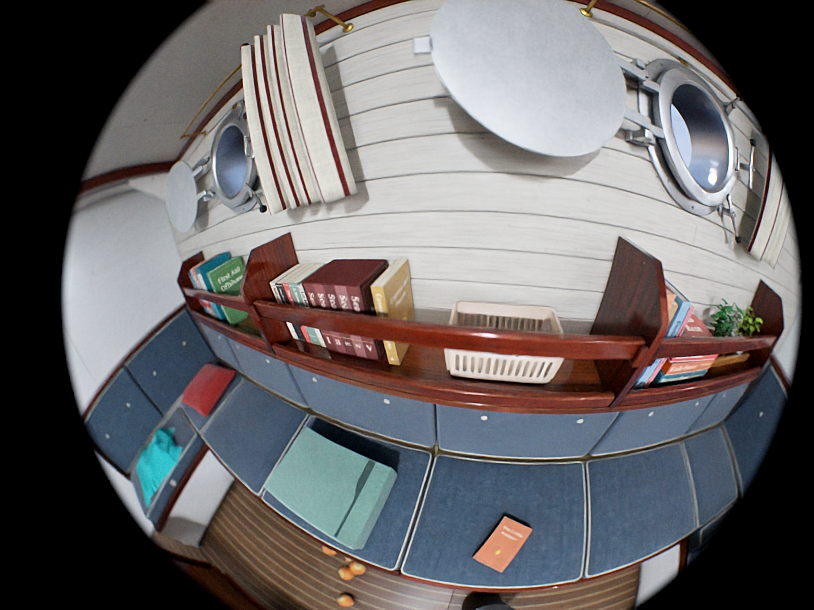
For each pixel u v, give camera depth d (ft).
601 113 0.586
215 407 2.568
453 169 1.184
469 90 0.613
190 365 2.887
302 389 2.603
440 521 1.593
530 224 1.236
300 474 1.743
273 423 2.584
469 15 0.396
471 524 1.530
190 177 1.328
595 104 0.568
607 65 0.426
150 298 2.064
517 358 1.170
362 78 0.940
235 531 1.398
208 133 1.255
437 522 1.584
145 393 1.627
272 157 1.045
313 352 1.644
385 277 1.298
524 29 0.412
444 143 1.111
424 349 1.642
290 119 0.846
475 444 2.131
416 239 1.476
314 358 1.430
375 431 2.516
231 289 1.915
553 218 1.178
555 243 1.248
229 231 1.915
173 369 2.421
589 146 0.686
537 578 0.785
